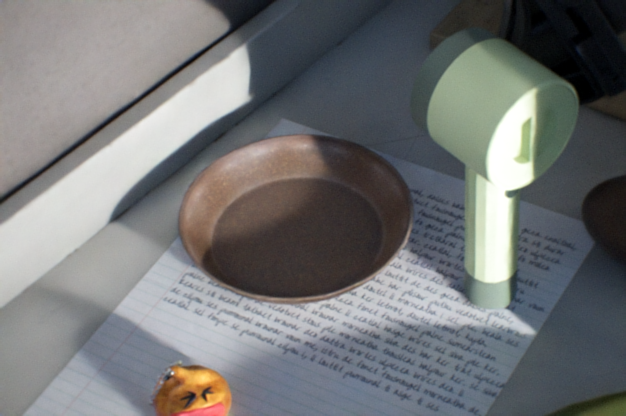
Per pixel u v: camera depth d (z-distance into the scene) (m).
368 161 1.103
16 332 1.039
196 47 1.128
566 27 0.970
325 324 1.029
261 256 1.067
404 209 1.070
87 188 1.069
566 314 1.025
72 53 1.034
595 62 0.985
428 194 1.106
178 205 1.112
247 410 0.984
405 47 1.217
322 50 1.210
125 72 1.081
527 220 1.084
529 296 1.037
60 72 1.032
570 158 1.124
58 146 1.061
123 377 1.008
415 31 1.230
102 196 1.084
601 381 0.986
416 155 1.134
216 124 1.148
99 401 0.995
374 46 1.220
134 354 1.020
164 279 1.064
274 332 1.027
